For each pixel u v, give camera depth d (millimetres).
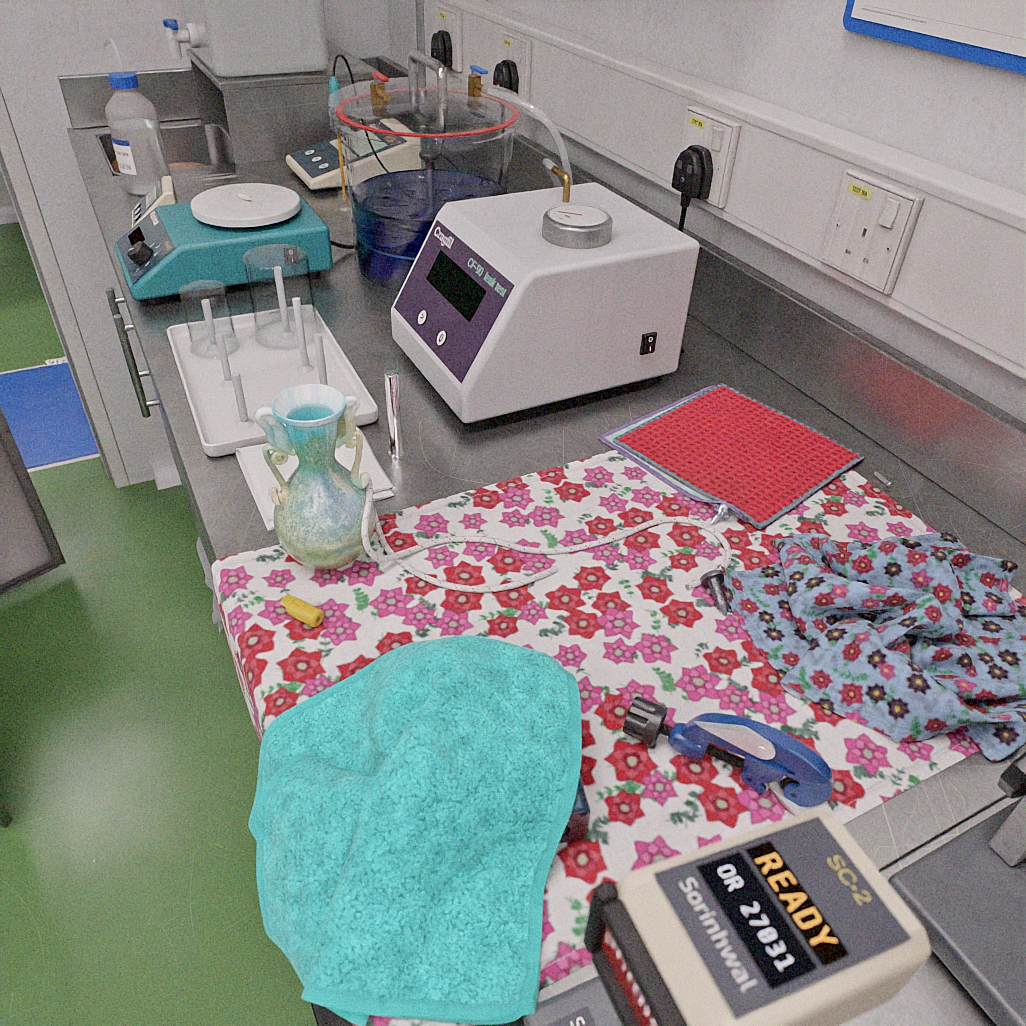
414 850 435
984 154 688
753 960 271
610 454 801
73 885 1342
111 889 1339
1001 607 642
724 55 916
